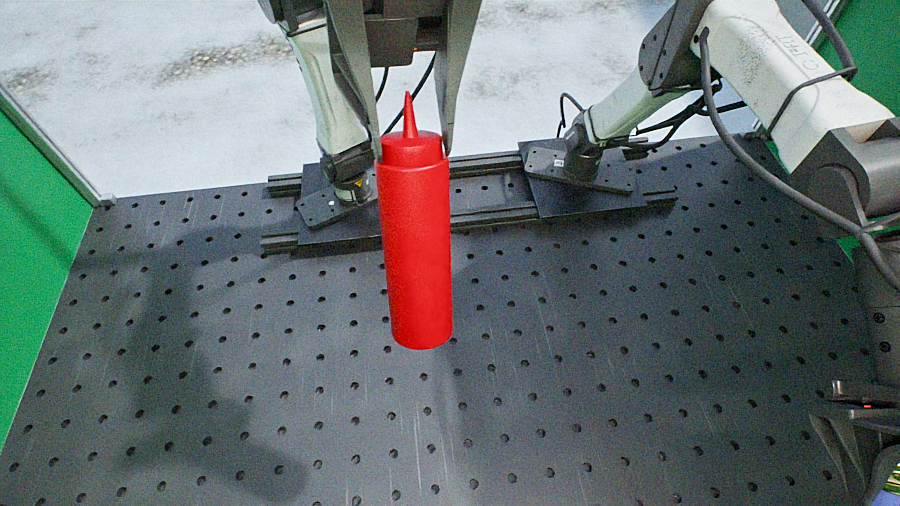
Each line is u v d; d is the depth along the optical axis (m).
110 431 0.697
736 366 0.740
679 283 0.823
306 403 0.716
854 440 0.376
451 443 0.681
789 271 0.834
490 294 0.817
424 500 0.640
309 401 0.718
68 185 0.878
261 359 0.757
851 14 0.790
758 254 0.855
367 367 0.746
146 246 0.885
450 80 0.328
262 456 0.675
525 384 0.727
